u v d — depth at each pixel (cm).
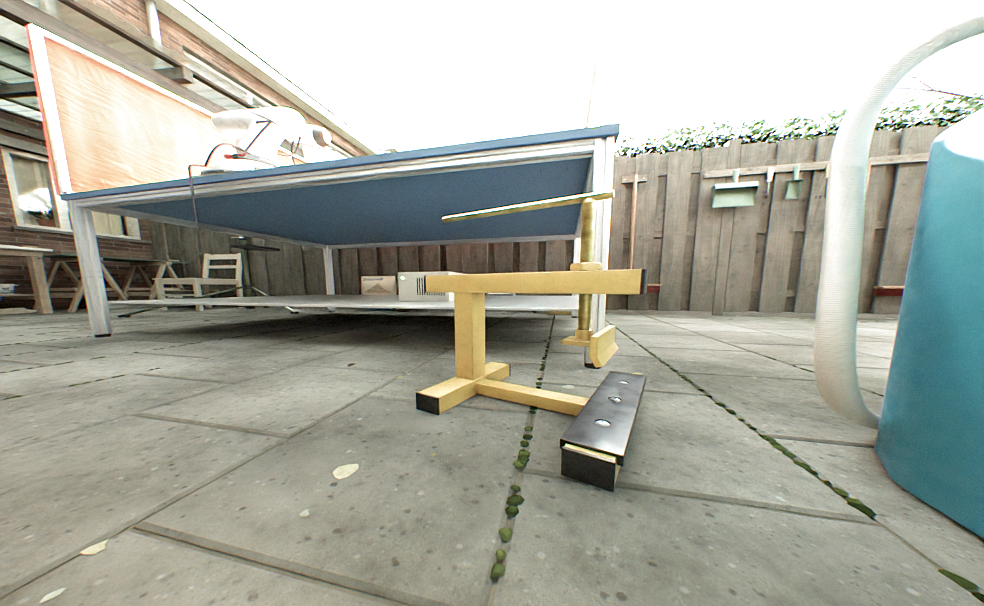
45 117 106.5
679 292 207.6
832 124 197.7
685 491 28.4
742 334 122.3
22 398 52.3
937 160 26.8
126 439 38.2
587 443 30.4
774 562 21.0
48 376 65.3
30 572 20.3
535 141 66.5
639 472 31.2
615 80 61.2
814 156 181.7
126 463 32.9
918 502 26.8
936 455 25.3
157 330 136.1
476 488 28.7
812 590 19.1
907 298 29.1
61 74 109.0
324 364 75.2
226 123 97.6
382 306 87.4
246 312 234.7
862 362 76.6
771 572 20.3
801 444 36.7
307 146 133.6
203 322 167.2
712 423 42.4
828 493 28.0
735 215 193.9
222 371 69.1
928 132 167.2
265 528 24.0
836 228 31.0
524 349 93.3
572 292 41.5
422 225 154.8
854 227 30.2
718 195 190.1
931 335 26.1
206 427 41.4
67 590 19.1
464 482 29.6
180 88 163.0
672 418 44.0
